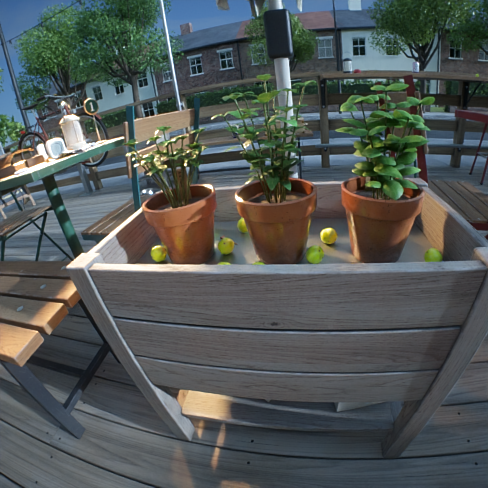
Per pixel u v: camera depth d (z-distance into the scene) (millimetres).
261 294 321
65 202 3347
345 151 2826
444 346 317
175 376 467
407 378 364
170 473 584
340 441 613
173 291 346
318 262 429
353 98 337
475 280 257
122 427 707
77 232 2224
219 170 2891
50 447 634
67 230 1169
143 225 550
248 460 604
